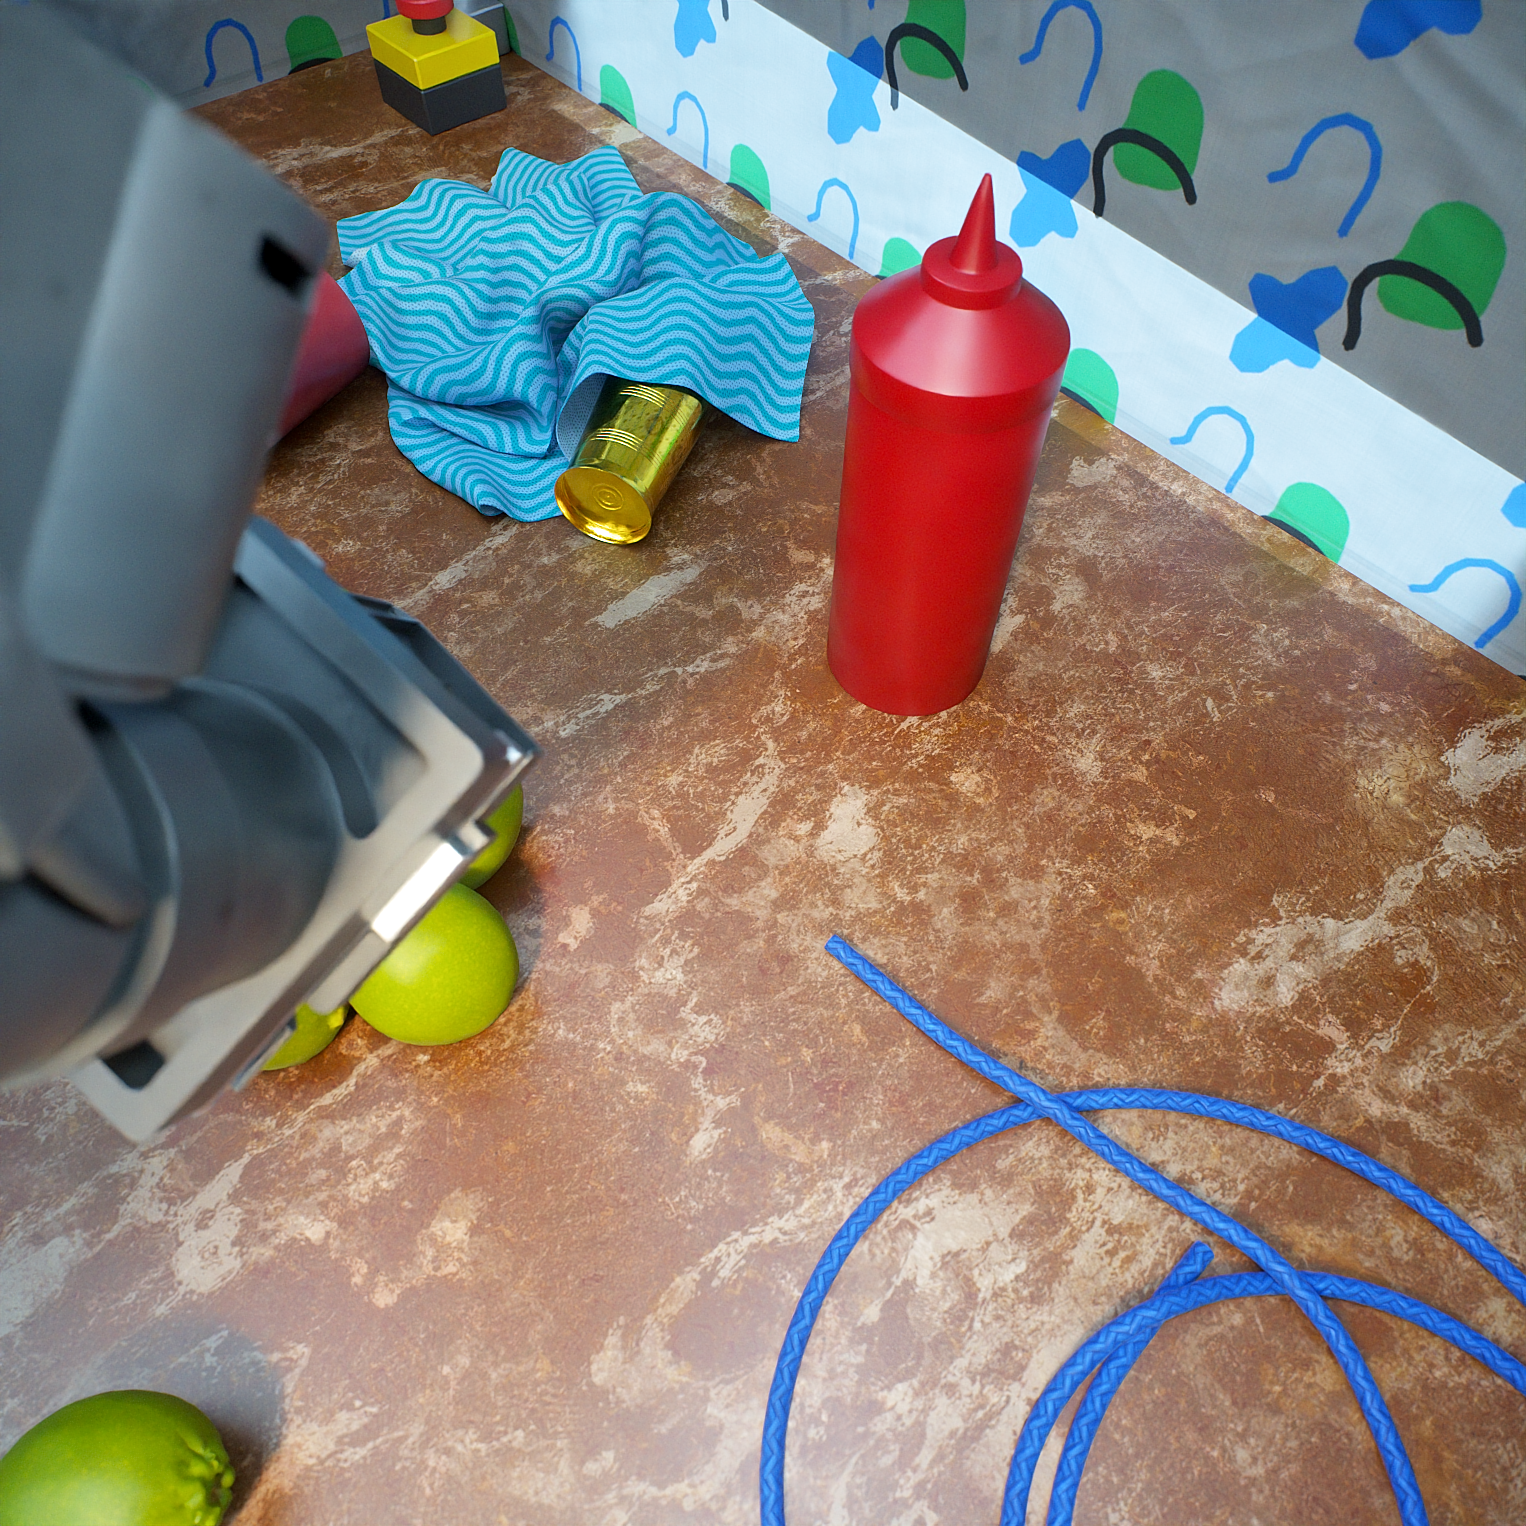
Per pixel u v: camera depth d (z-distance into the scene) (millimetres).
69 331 112
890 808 521
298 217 131
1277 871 505
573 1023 460
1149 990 472
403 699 209
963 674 535
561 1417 381
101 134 109
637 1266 409
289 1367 389
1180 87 538
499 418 658
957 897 495
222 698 206
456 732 209
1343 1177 430
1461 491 542
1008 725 549
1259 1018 466
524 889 495
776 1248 413
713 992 469
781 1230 416
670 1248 412
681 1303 402
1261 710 557
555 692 556
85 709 160
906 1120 440
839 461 655
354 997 418
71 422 116
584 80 883
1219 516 634
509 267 719
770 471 650
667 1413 383
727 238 734
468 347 698
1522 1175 431
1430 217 488
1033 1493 371
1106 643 580
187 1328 395
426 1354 392
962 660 524
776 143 762
